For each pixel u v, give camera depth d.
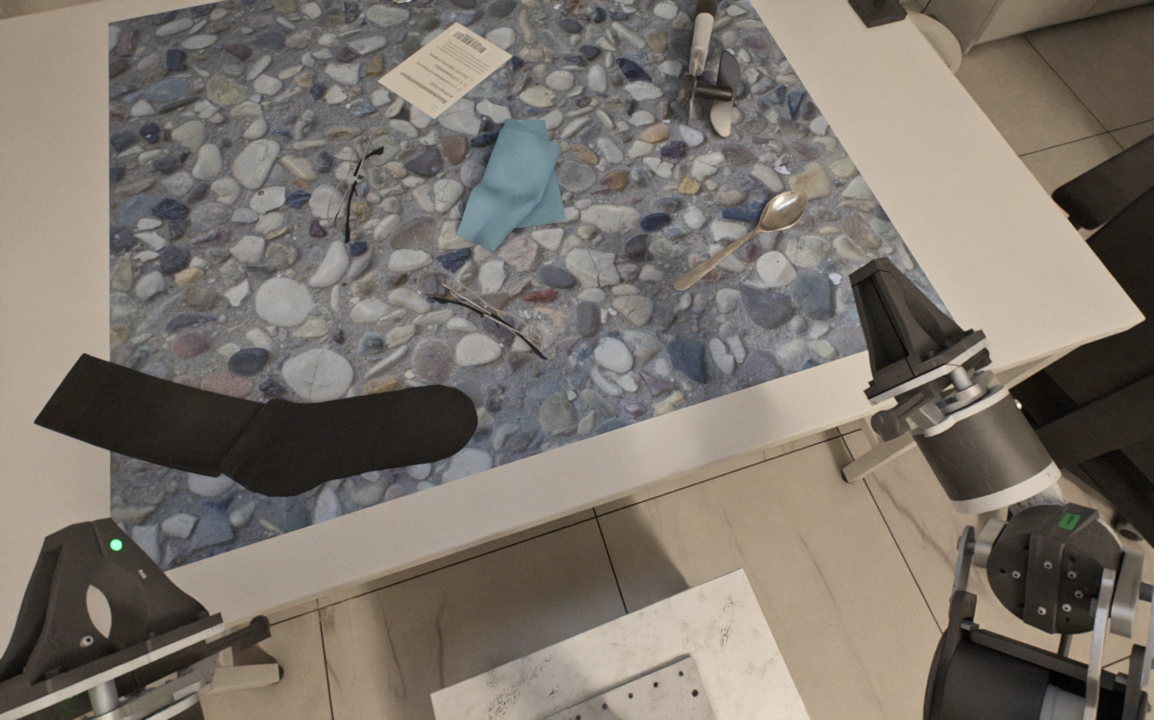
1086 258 0.712
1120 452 0.953
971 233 0.724
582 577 1.298
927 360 0.324
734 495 1.374
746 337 0.663
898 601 1.286
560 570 1.303
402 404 0.624
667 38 0.855
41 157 0.756
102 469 0.597
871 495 1.379
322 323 0.665
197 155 0.759
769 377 0.644
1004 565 0.340
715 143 0.777
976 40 1.900
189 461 0.598
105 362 0.641
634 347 0.657
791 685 0.798
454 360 0.648
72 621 0.277
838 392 0.639
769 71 0.831
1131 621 0.289
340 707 1.194
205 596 0.550
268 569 0.560
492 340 0.658
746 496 1.373
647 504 1.363
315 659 1.228
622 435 0.617
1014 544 0.334
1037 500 0.363
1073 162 1.786
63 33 0.846
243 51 0.835
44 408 0.619
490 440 0.612
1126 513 0.967
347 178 0.747
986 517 1.360
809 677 1.225
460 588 1.286
